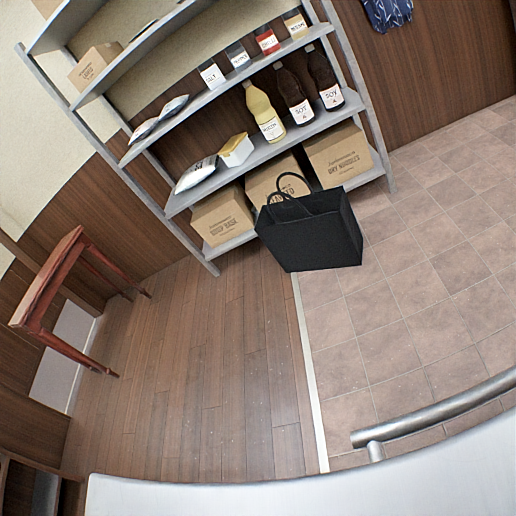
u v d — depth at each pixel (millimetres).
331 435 818
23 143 1372
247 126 1487
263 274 1521
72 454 1327
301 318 1203
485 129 1274
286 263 1370
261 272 1540
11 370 2119
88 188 1654
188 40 1157
